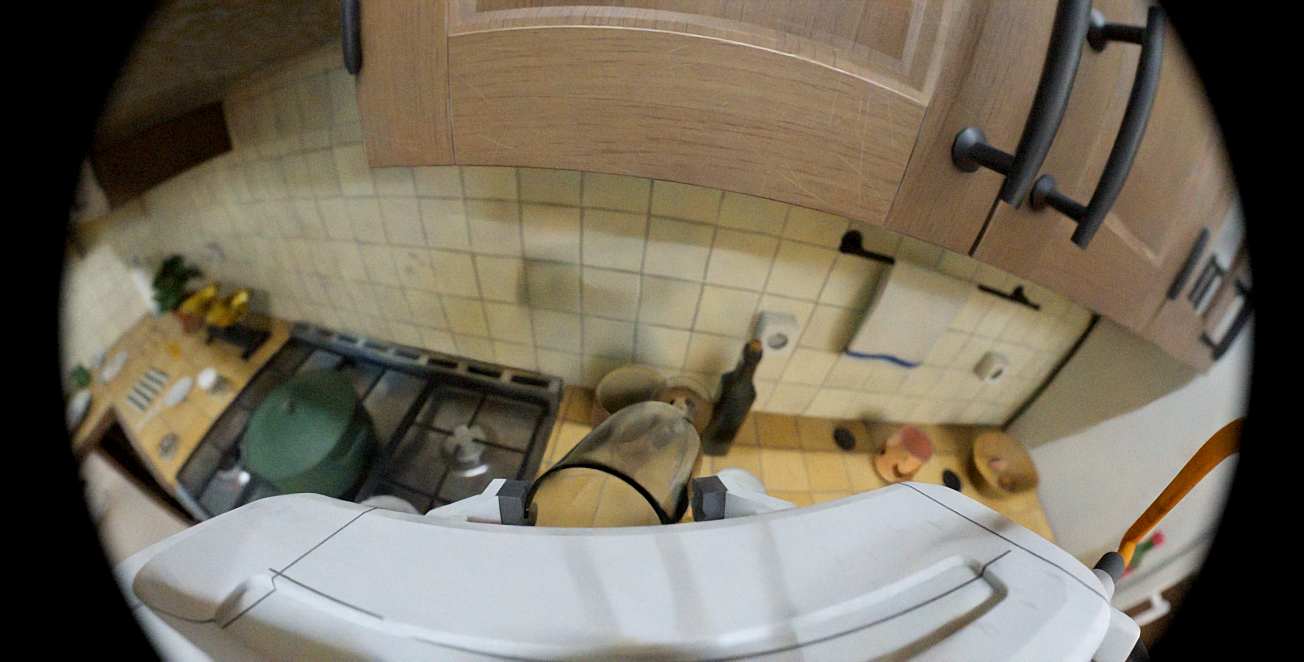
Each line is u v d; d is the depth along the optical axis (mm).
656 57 105
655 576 55
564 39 102
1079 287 130
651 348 655
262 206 495
